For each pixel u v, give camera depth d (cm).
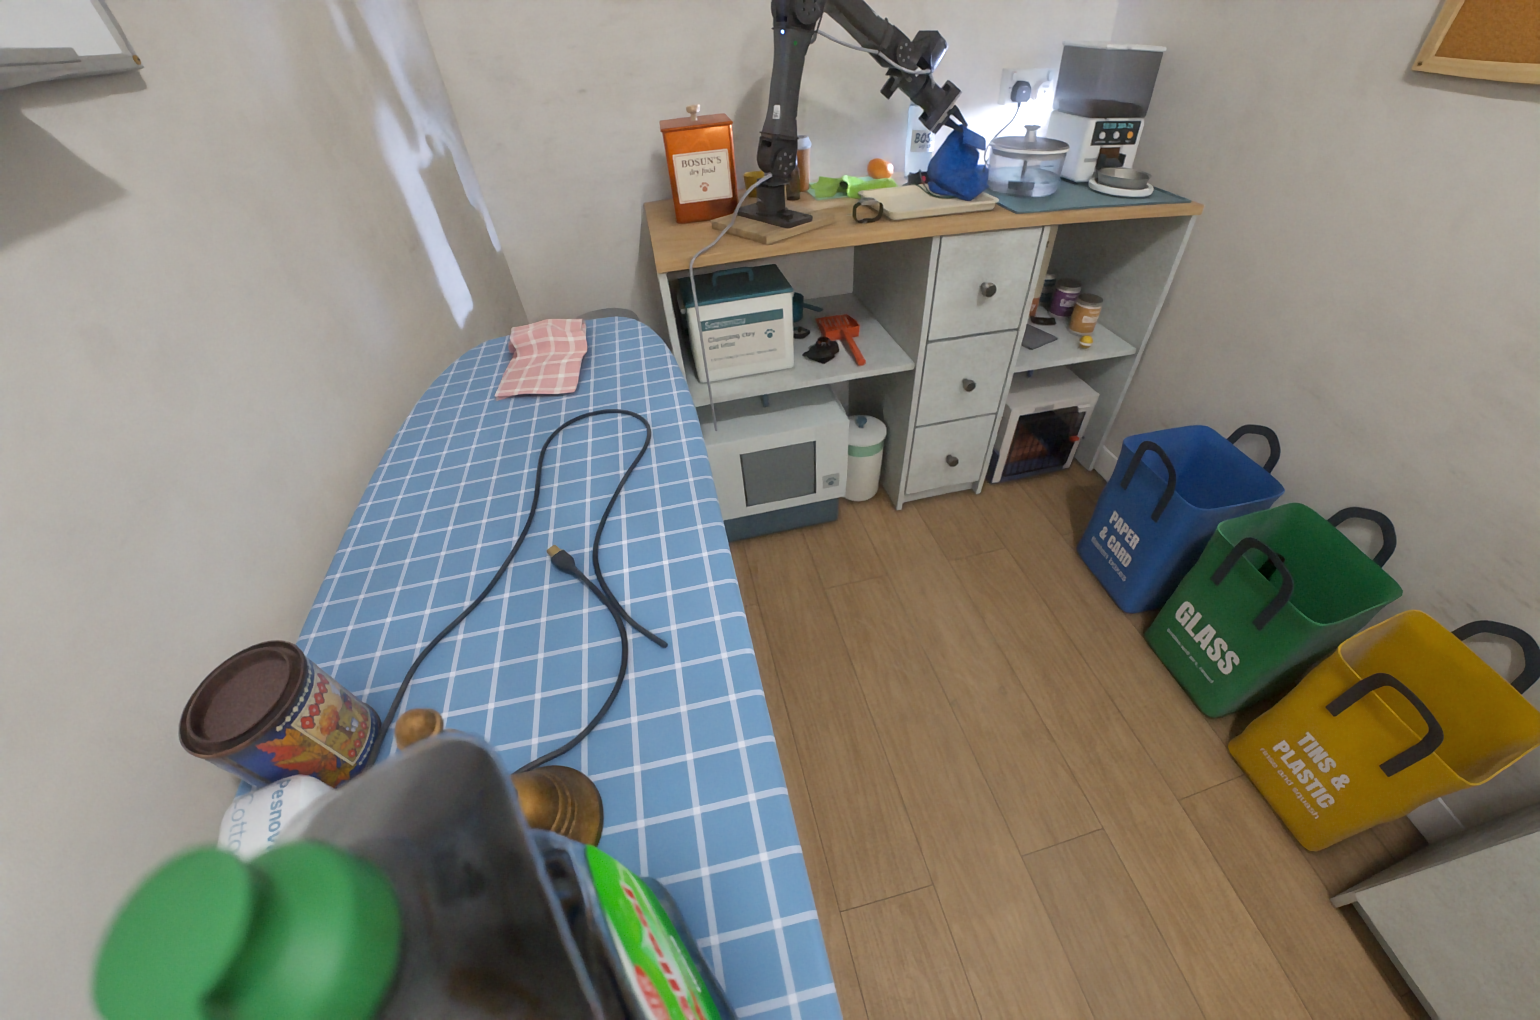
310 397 54.9
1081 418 165.6
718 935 27.1
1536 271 64.9
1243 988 82.3
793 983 25.4
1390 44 74.1
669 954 21.0
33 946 22.3
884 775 115.5
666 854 30.0
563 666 39.2
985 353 136.9
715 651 39.3
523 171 127.9
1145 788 108.3
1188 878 95.7
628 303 157.4
